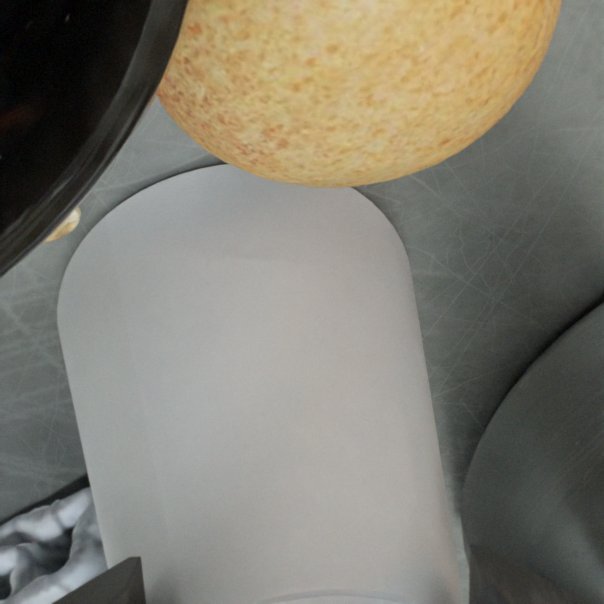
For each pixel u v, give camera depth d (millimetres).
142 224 253
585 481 271
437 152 222
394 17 200
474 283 284
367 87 206
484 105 215
